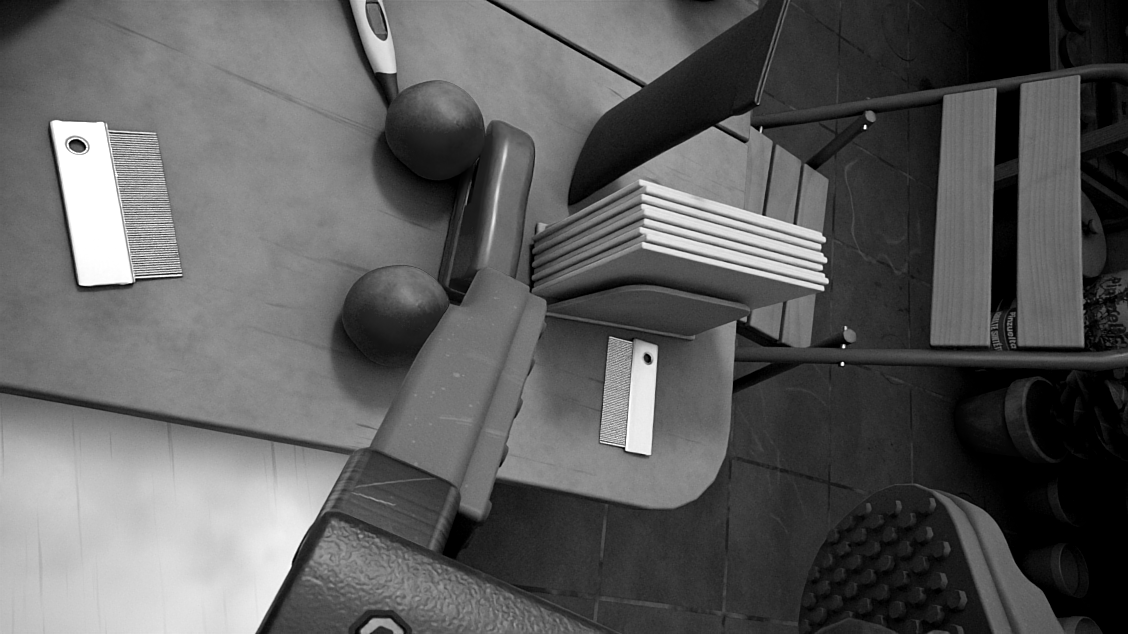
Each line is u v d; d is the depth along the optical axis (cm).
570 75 57.0
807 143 196.7
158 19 41.7
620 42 60.5
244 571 50.2
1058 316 87.1
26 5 38.6
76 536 45.9
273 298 42.1
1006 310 208.6
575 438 51.1
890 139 217.9
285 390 41.5
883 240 206.7
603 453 52.1
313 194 44.4
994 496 211.0
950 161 100.5
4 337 35.4
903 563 12.2
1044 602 11.1
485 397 8.9
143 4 41.4
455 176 49.8
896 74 226.2
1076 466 220.9
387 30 47.5
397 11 49.8
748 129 67.1
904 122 223.6
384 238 46.3
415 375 8.8
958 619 10.8
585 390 52.3
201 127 41.8
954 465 203.9
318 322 43.1
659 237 42.1
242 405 40.2
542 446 49.6
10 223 36.4
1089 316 209.2
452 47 51.6
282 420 41.1
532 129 54.1
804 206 116.6
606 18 60.1
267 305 41.8
